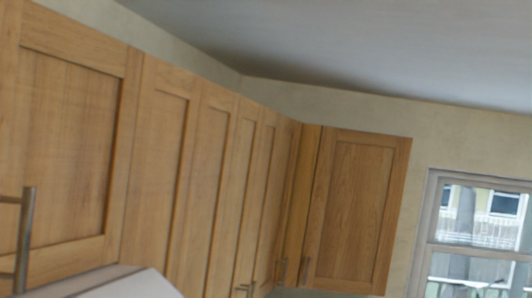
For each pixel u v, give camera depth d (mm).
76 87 850
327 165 2594
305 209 2607
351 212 2637
